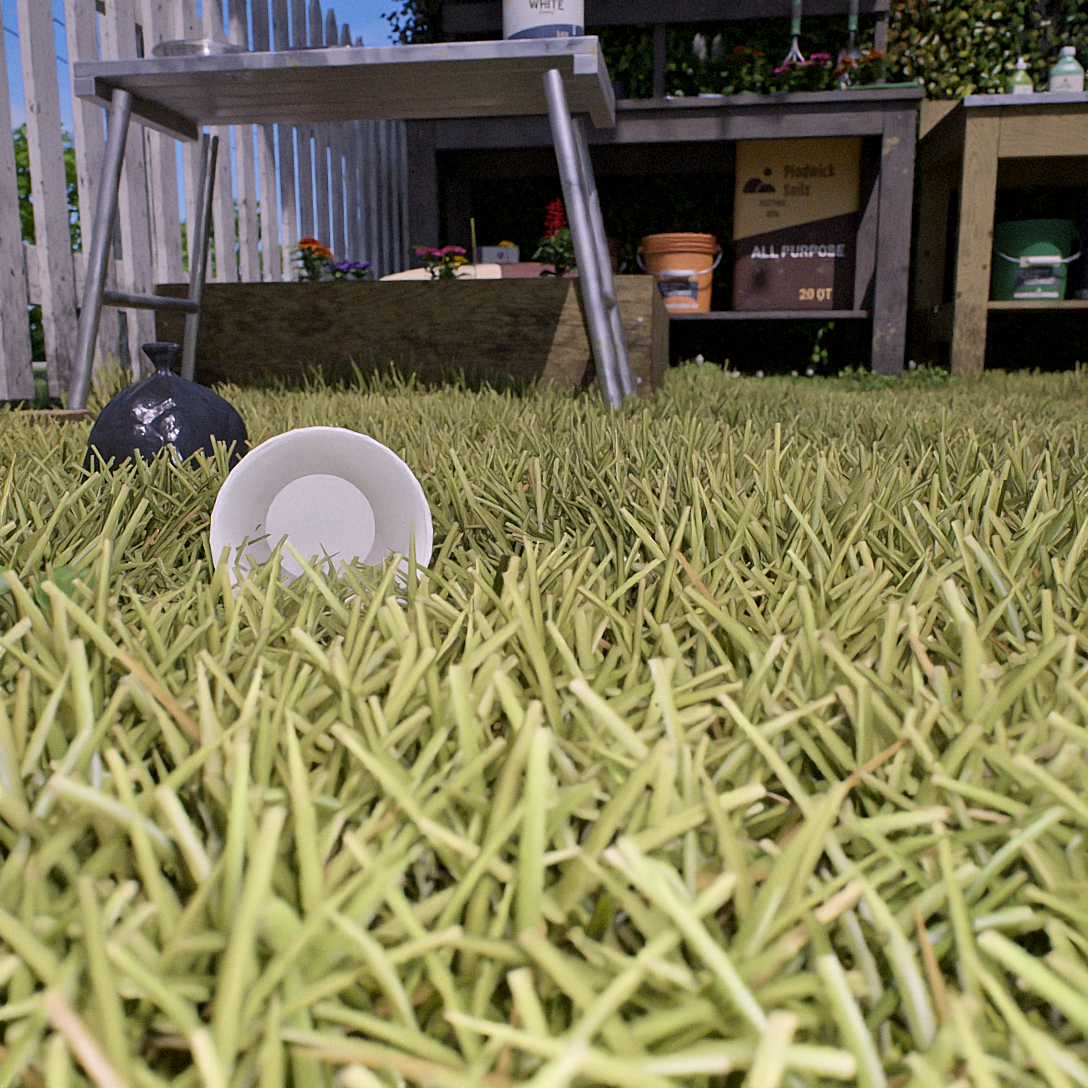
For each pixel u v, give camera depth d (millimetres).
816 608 268
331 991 124
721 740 206
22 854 159
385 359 1714
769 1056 103
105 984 110
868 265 3462
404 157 3581
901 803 176
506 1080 126
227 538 391
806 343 3638
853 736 208
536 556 309
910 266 3547
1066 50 3215
